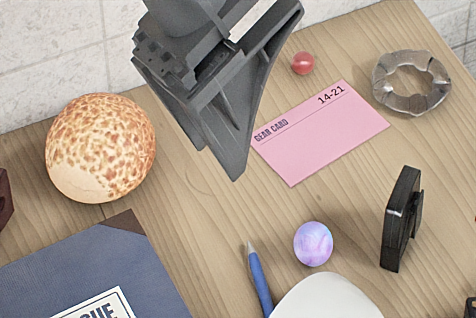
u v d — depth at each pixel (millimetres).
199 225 1217
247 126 905
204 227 1215
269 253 1193
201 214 1226
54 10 1247
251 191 1243
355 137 1283
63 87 1308
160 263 1158
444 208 1224
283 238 1204
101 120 1218
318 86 1334
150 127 1244
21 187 1253
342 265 1182
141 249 1169
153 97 1329
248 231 1211
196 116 859
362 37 1381
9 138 1296
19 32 1244
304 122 1298
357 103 1313
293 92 1329
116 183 1211
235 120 892
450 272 1174
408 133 1288
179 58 857
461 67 1347
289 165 1260
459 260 1183
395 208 1135
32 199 1243
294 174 1252
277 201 1234
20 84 1282
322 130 1290
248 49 865
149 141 1235
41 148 1286
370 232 1207
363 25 1393
